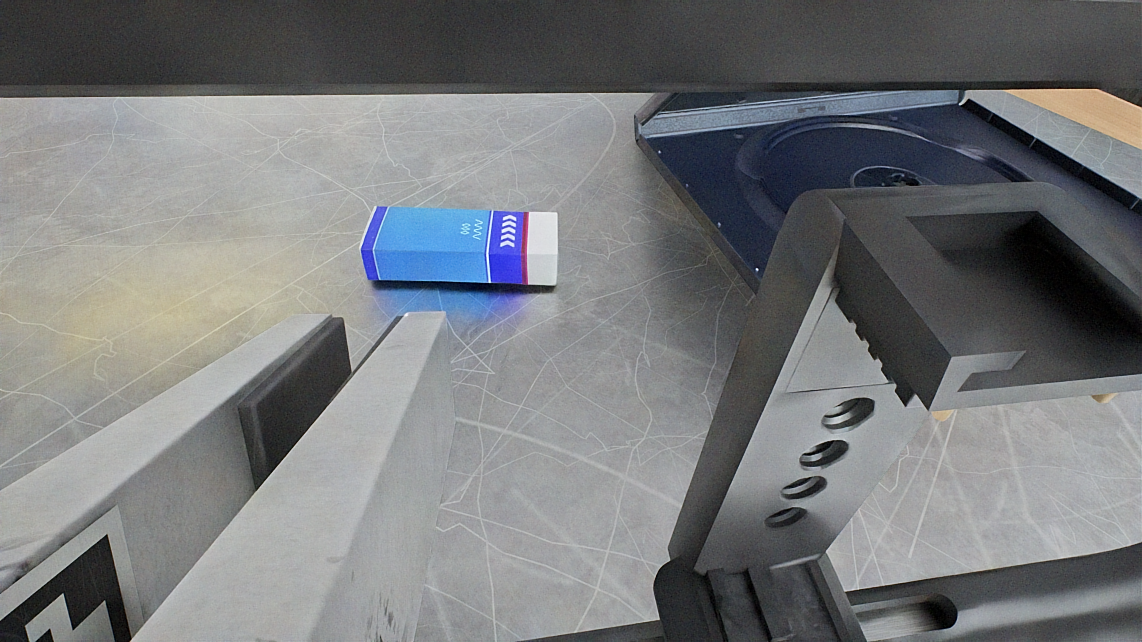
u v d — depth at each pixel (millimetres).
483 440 156
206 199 222
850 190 53
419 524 72
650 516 144
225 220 214
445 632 123
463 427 159
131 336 173
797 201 57
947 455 163
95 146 243
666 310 196
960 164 279
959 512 151
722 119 285
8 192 218
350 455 57
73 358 167
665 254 217
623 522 143
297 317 100
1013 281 51
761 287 65
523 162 256
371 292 193
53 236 202
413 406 71
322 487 52
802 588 98
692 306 198
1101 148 302
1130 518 153
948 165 277
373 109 281
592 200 239
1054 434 170
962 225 52
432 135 267
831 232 52
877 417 72
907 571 139
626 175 254
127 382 162
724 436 79
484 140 267
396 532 60
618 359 180
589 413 165
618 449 157
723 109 283
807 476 80
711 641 91
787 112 295
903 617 111
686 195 238
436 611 126
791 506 85
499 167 252
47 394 158
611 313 193
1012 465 162
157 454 58
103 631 50
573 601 129
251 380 75
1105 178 267
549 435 159
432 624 124
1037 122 319
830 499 86
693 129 281
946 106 324
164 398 70
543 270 193
